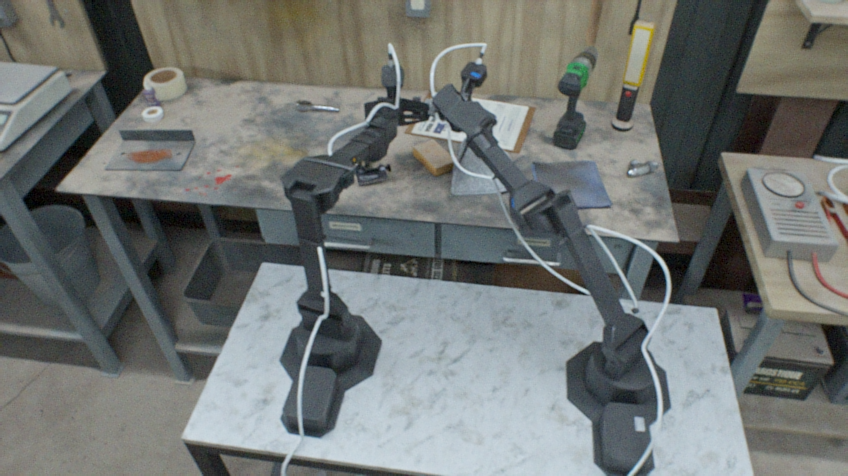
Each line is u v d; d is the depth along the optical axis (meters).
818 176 1.799
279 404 1.248
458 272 2.280
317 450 1.177
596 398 1.235
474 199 1.494
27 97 1.712
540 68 1.759
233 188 1.534
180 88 1.838
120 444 2.020
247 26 1.787
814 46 1.615
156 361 2.253
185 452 1.999
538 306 1.423
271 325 1.392
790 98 1.743
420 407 1.240
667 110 2.044
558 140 1.629
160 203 2.374
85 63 1.947
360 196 1.506
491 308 1.420
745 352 1.654
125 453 1.997
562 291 2.143
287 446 1.183
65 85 1.825
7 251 2.095
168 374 2.212
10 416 2.095
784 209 1.600
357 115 1.760
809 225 1.555
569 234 1.129
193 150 1.650
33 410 2.111
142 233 2.447
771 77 1.690
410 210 1.468
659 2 1.587
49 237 2.228
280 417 1.217
